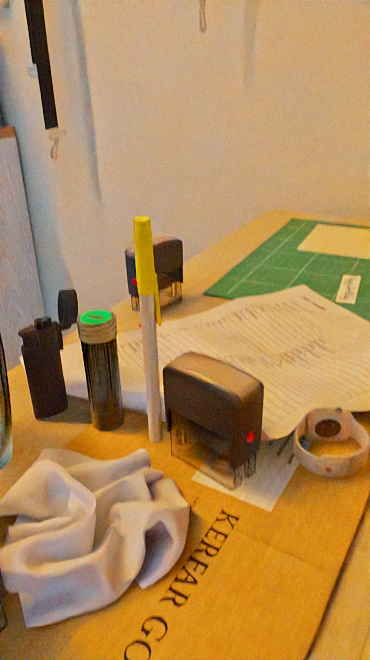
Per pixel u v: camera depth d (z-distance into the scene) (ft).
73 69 3.109
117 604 0.804
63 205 3.592
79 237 3.637
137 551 0.825
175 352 1.441
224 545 0.894
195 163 2.951
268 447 1.108
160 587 0.828
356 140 2.473
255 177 2.804
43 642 0.755
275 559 0.867
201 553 0.881
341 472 1.012
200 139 2.876
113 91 3.032
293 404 1.167
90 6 2.888
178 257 1.710
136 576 0.837
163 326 1.623
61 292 1.140
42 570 0.765
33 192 3.687
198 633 0.761
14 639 0.760
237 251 2.206
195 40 2.669
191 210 3.089
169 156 3.018
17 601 0.813
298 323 1.574
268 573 0.845
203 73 2.718
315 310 1.679
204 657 0.731
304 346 1.484
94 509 0.848
